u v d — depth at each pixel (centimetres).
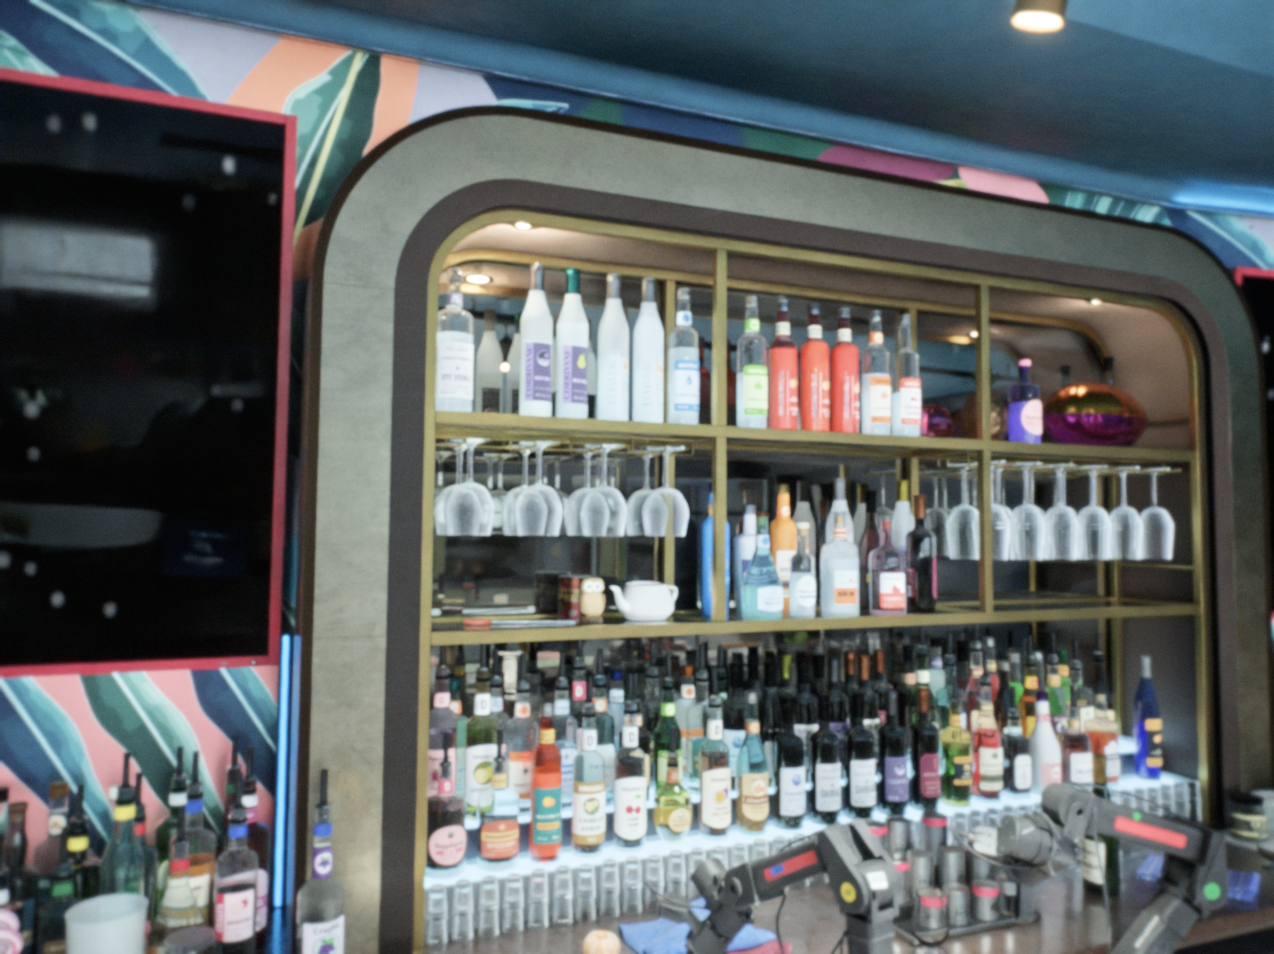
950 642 253.0
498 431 198.7
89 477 177.3
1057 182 293.7
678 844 207.7
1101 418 259.2
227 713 197.1
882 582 231.0
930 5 162.1
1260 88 190.9
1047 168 289.4
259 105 206.1
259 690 199.7
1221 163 258.3
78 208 172.8
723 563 207.3
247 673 199.0
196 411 183.2
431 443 184.1
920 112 240.2
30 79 167.7
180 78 200.2
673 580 233.8
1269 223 325.0
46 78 168.6
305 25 208.5
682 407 211.0
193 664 186.2
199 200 180.2
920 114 243.0
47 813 184.0
